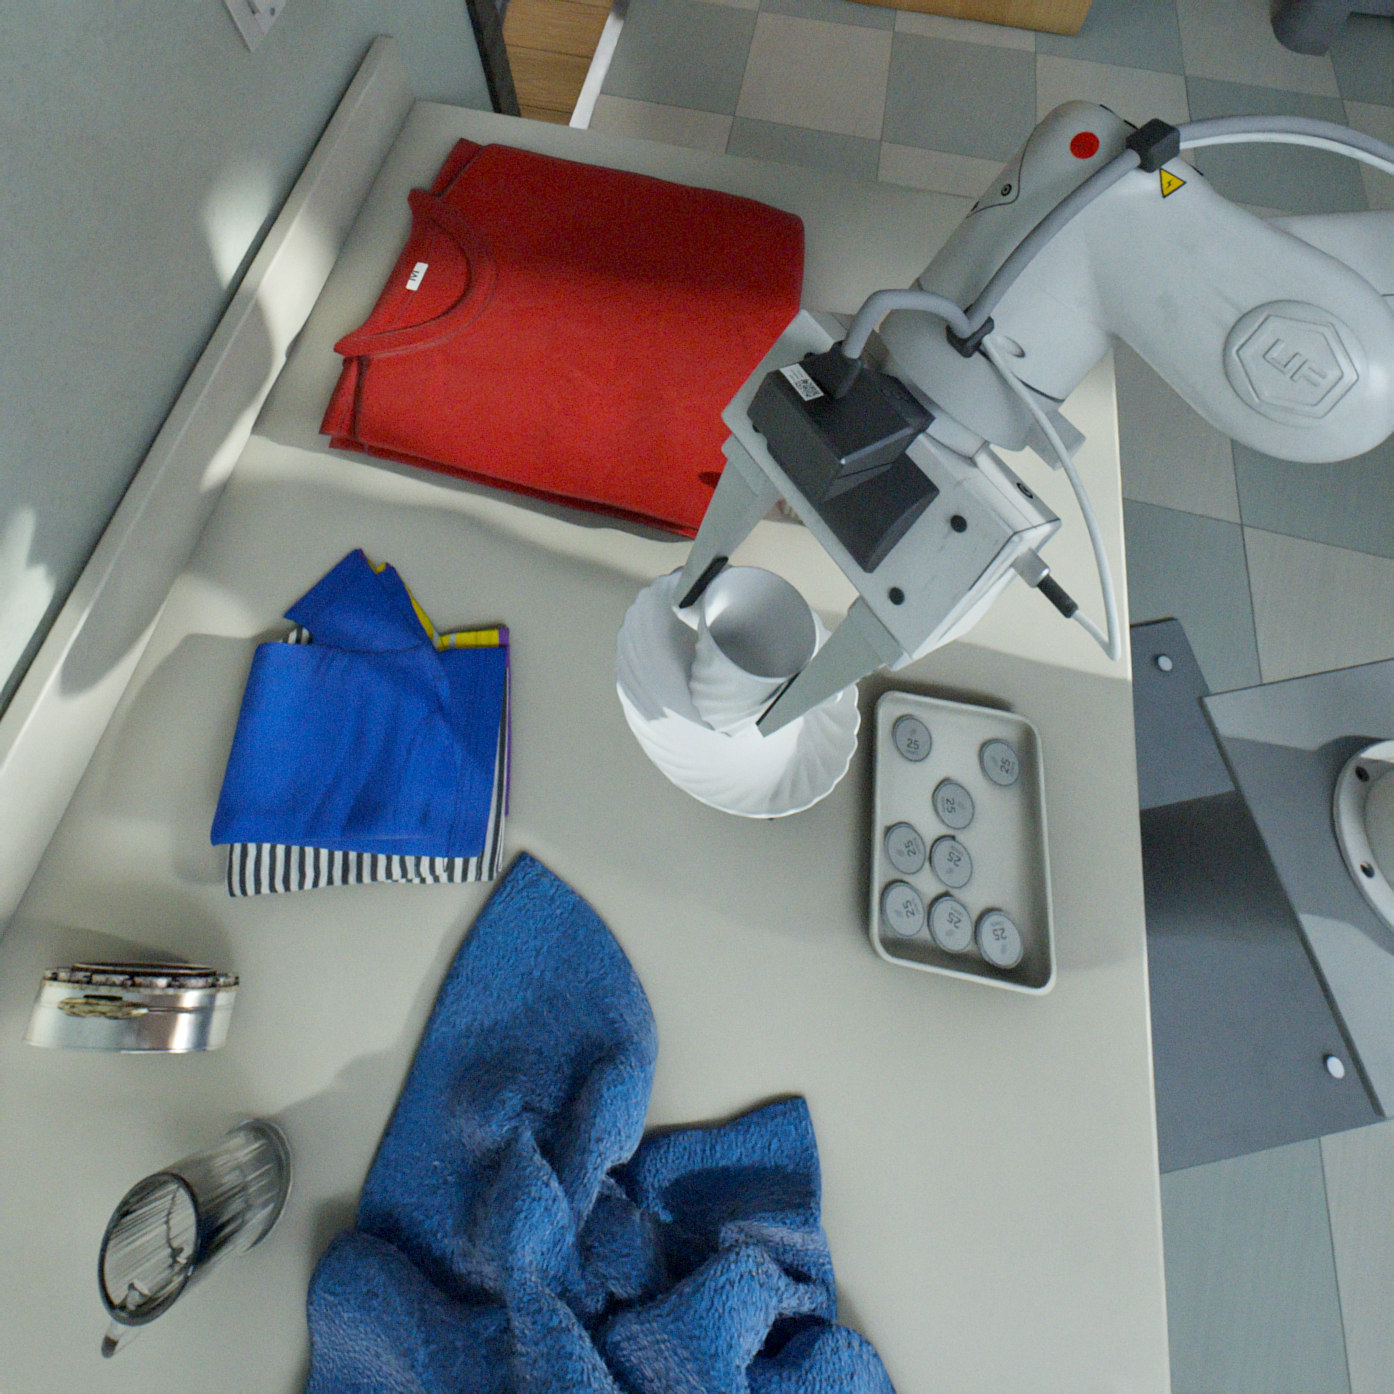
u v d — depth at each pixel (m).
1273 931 0.807
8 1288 0.500
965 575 0.380
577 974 0.558
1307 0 2.073
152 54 0.634
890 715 0.636
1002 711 0.619
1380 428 0.326
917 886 0.582
